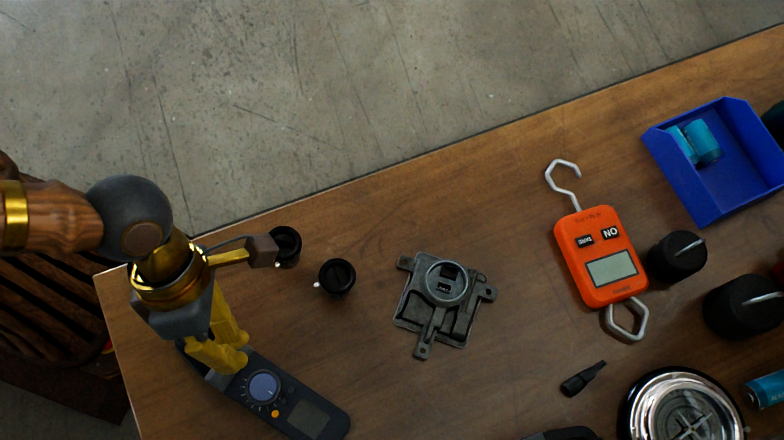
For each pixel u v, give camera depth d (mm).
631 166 944
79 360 1467
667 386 810
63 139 1879
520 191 921
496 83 2021
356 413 812
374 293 862
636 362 852
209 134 1910
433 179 919
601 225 881
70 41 1982
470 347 846
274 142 1914
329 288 794
